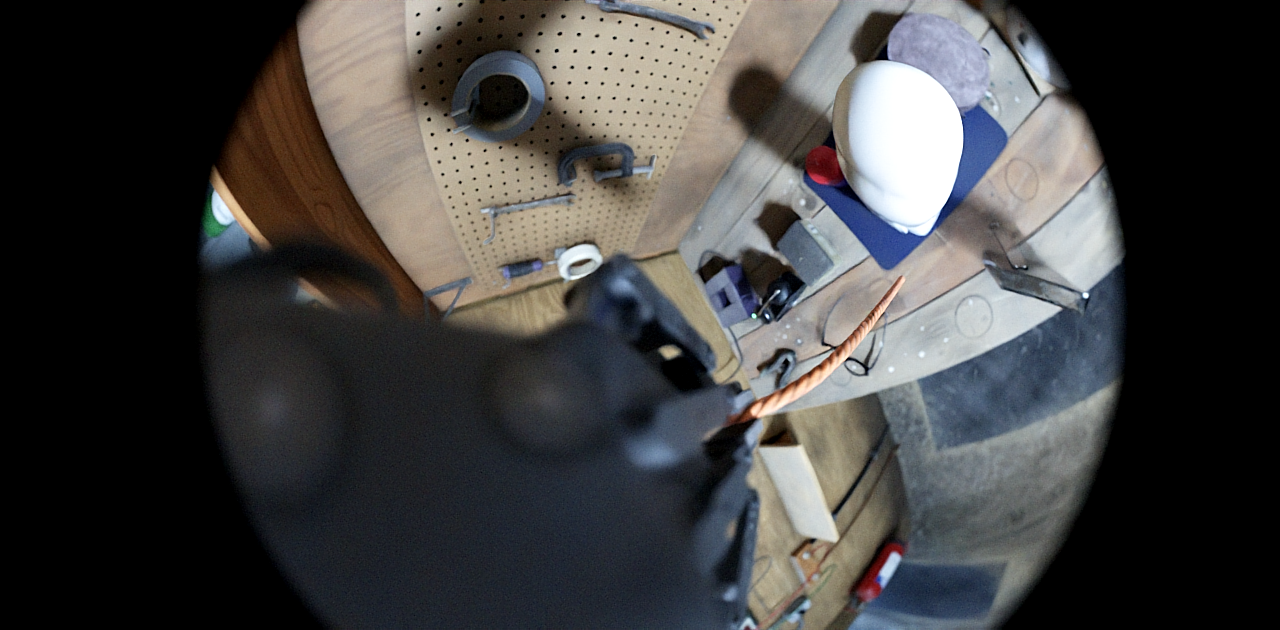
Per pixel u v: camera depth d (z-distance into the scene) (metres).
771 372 0.745
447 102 0.196
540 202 0.436
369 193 0.223
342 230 0.179
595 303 0.068
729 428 0.124
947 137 0.078
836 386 0.548
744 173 0.613
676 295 0.963
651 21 0.217
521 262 0.595
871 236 0.390
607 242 0.705
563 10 0.163
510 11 0.134
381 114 0.148
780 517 0.709
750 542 0.063
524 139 0.321
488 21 0.132
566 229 0.574
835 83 0.317
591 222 0.596
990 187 0.154
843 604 0.528
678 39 0.256
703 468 0.064
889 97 0.094
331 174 0.133
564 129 0.341
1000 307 0.184
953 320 0.276
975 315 0.233
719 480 0.061
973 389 0.618
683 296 0.972
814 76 0.344
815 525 0.604
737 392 0.124
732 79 0.376
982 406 0.560
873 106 0.109
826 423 0.947
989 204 0.166
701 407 0.065
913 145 0.101
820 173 0.358
